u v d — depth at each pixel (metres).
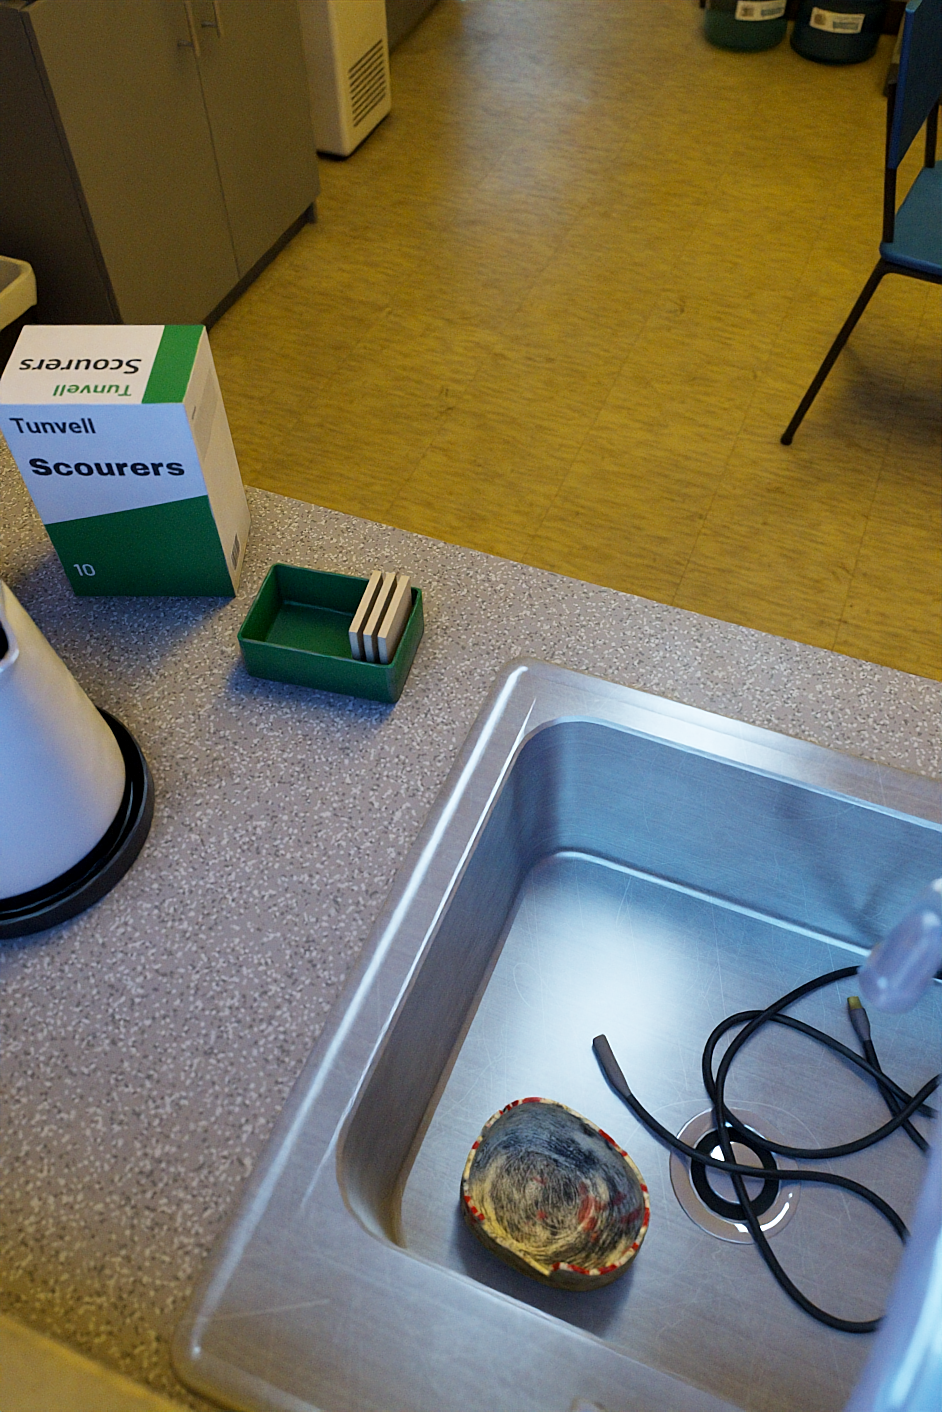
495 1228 0.740
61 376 0.740
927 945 0.401
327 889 0.717
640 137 3.155
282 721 0.799
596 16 3.652
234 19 2.282
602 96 3.309
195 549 0.829
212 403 0.796
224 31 2.263
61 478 0.774
